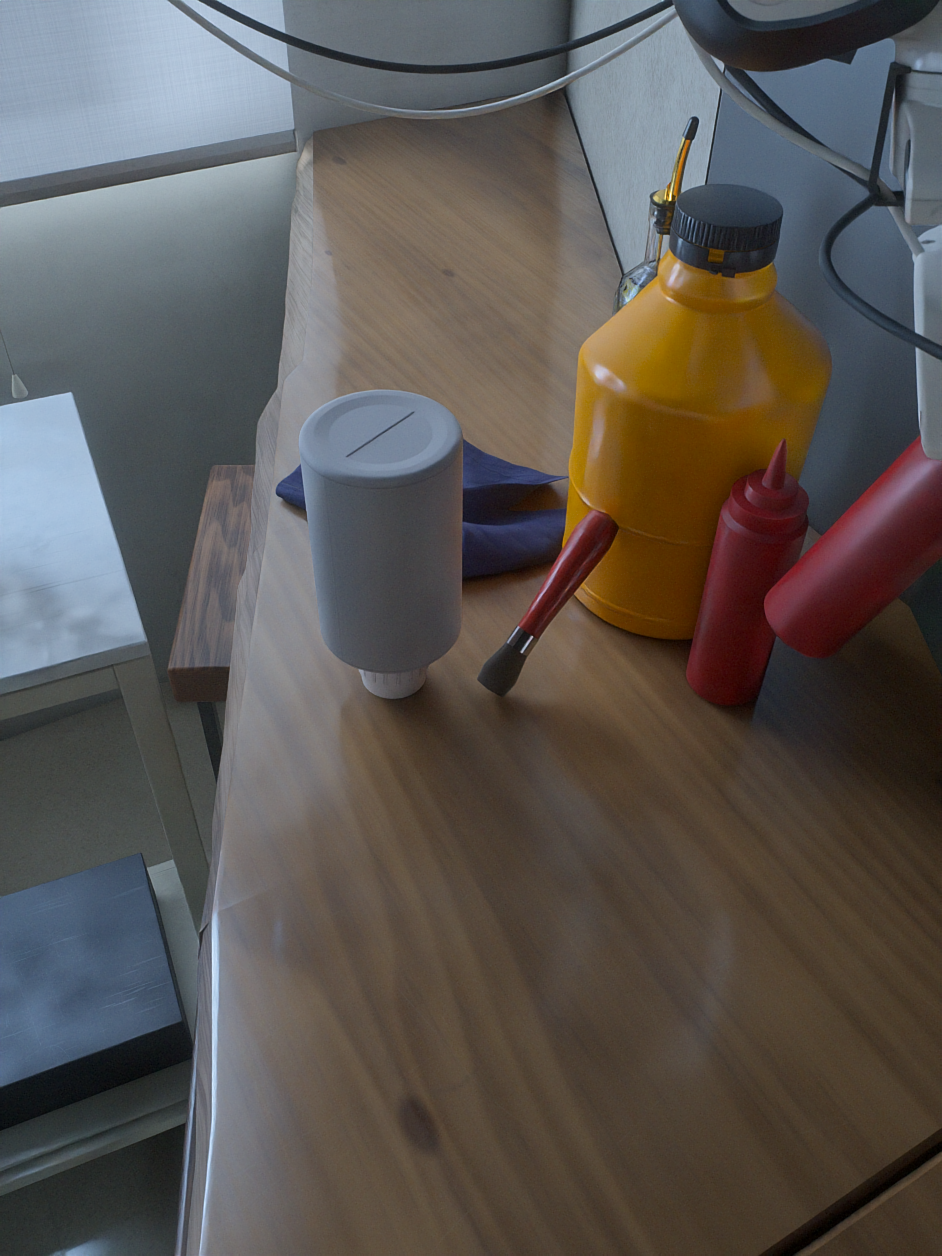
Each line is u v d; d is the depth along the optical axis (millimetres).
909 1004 623
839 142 778
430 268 1264
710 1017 615
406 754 748
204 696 1146
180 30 1335
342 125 1583
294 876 677
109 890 1471
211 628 1162
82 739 1982
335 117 1570
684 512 740
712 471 714
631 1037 606
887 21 434
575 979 631
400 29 1538
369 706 779
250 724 765
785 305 717
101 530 945
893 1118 577
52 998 1360
